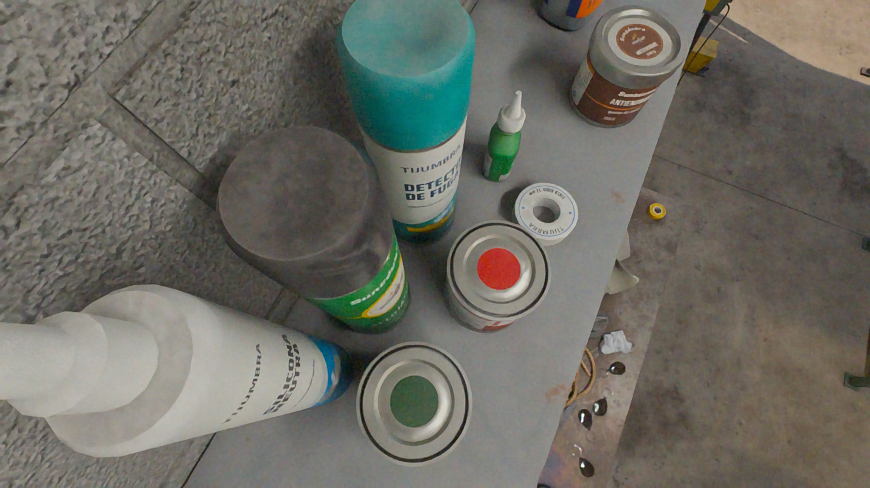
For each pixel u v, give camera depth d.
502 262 0.261
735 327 2.065
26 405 0.083
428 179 0.231
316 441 0.293
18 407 0.084
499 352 0.313
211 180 0.185
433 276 0.334
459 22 0.165
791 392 1.957
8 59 0.101
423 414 0.231
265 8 0.171
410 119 0.175
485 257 0.263
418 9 0.169
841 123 2.480
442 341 0.316
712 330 2.061
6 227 0.116
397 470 0.286
